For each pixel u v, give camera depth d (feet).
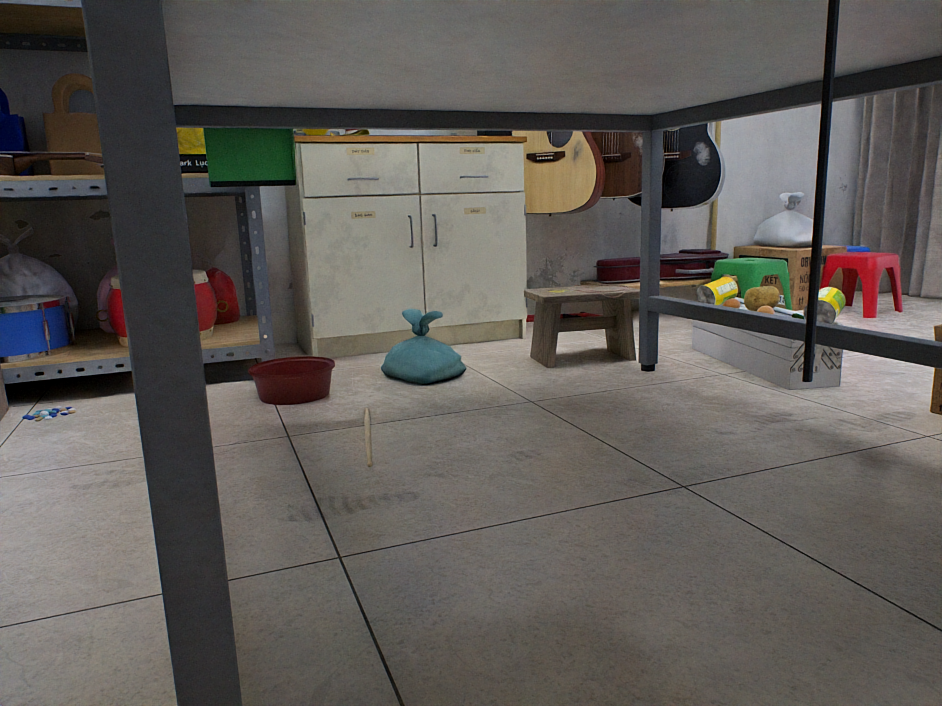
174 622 1.492
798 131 10.917
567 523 3.583
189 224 8.040
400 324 7.812
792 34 3.231
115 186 1.303
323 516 3.760
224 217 8.161
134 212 1.323
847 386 5.932
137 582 3.147
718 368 6.700
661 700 2.299
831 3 1.706
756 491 3.893
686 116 5.763
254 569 3.227
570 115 5.855
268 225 8.352
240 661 2.570
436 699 2.338
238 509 3.884
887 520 3.500
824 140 1.772
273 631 2.747
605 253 10.078
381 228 7.537
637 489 3.973
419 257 7.749
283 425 5.376
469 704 2.310
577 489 4.001
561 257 9.836
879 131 10.899
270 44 3.087
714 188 9.013
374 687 2.407
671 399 5.723
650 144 6.223
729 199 10.684
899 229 11.009
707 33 3.155
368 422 5.233
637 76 4.204
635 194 8.837
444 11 2.654
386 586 3.045
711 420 5.153
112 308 6.519
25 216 7.452
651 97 5.099
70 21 6.658
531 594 2.945
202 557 1.490
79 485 4.309
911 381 6.021
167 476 1.433
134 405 6.083
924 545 3.242
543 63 3.714
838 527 3.444
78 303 7.782
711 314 5.750
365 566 3.221
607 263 9.383
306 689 2.408
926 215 10.409
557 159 8.480
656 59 3.708
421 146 7.529
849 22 3.039
